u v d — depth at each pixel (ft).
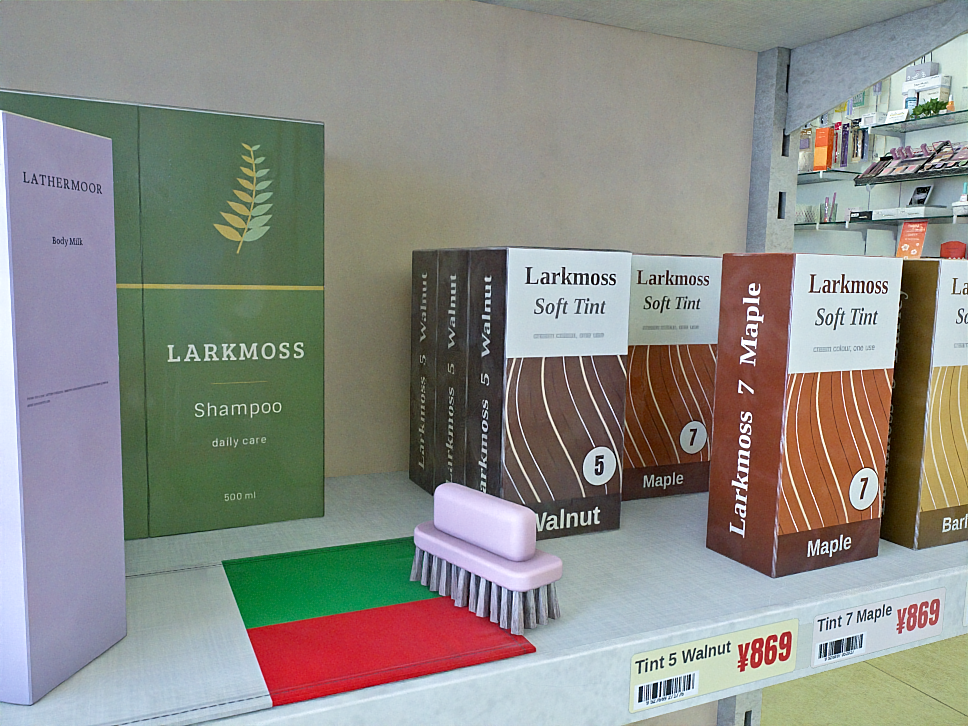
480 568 1.021
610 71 1.933
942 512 1.373
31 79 1.429
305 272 1.394
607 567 1.249
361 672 0.891
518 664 0.915
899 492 1.377
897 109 11.410
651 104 1.994
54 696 0.828
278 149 1.350
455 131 1.782
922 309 1.329
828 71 1.965
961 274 1.322
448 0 1.740
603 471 1.396
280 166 1.355
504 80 1.818
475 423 1.401
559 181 1.908
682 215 2.074
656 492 1.632
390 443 1.802
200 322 1.326
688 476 1.660
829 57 1.961
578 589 1.160
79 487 0.864
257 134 1.332
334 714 0.820
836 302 1.206
